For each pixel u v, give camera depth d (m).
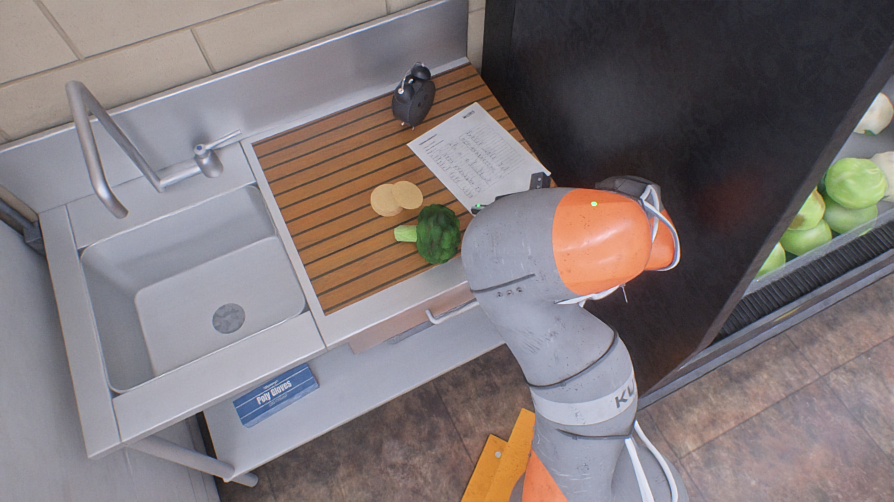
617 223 0.625
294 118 1.435
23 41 1.025
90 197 1.336
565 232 0.628
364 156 1.389
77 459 1.162
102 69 1.131
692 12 0.841
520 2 1.287
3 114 1.115
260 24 1.208
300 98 1.391
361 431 1.964
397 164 1.378
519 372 2.059
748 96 0.810
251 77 1.277
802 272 1.622
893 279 2.232
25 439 1.032
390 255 1.265
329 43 1.300
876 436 1.963
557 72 1.263
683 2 0.849
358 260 1.259
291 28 1.250
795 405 2.009
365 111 1.453
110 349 1.207
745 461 1.924
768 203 0.858
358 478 1.896
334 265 1.253
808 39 0.695
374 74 1.440
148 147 1.303
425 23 1.383
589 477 0.733
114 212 0.944
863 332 2.133
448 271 1.250
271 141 1.409
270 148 1.399
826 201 1.623
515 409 1.999
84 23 1.046
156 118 1.250
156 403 1.119
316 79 1.367
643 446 0.847
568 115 1.295
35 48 1.044
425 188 1.346
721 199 0.947
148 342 1.421
